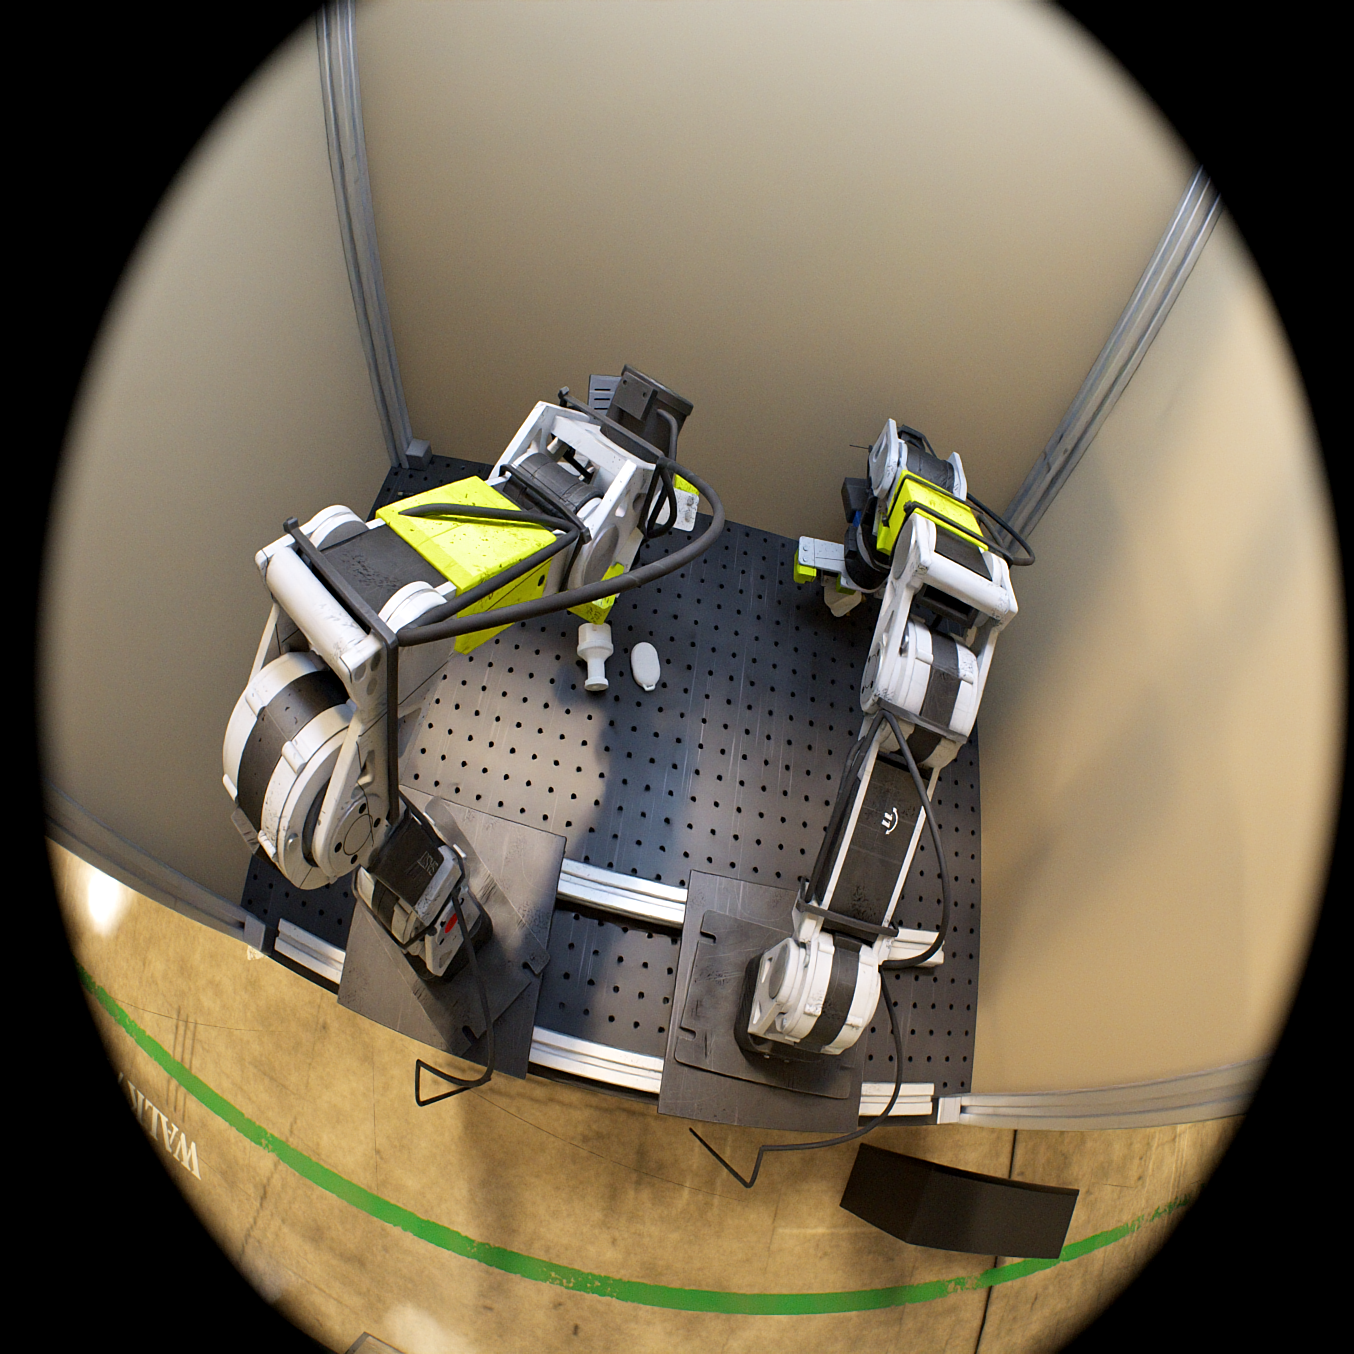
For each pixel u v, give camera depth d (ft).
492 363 2.149
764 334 1.908
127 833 1.040
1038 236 1.352
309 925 1.719
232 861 1.621
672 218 1.622
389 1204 3.467
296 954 1.585
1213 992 0.876
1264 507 0.903
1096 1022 1.290
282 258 1.305
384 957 1.640
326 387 1.806
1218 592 1.091
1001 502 2.224
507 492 1.129
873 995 1.306
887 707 1.240
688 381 2.118
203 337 1.069
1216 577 1.101
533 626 2.310
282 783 0.666
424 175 1.511
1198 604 1.174
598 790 2.102
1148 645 1.391
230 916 1.517
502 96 1.307
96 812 0.903
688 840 2.081
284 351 1.484
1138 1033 1.102
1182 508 1.253
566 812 2.053
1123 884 1.337
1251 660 0.948
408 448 2.463
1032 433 1.925
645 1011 1.832
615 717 2.217
